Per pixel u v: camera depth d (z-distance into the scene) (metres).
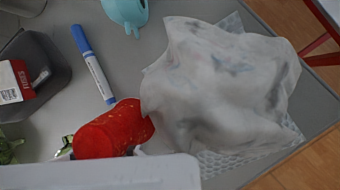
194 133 0.174
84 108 0.307
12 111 0.293
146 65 0.272
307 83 0.230
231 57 0.157
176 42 0.153
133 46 0.271
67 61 0.300
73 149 0.190
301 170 0.952
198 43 0.151
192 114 0.142
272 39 0.175
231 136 0.136
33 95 0.274
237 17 0.235
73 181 0.129
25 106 0.294
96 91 0.297
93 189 0.122
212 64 0.135
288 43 0.178
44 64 0.265
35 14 0.291
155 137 0.287
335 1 0.350
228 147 0.178
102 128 0.182
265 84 0.136
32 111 0.320
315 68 0.866
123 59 0.278
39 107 0.322
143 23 0.241
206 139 0.178
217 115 0.134
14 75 0.250
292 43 0.870
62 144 0.329
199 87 0.133
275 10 0.864
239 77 0.136
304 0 0.388
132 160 0.153
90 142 0.184
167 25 0.180
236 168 0.267
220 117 0.134
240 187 0.271
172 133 0.159
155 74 0.169
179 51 0.147
